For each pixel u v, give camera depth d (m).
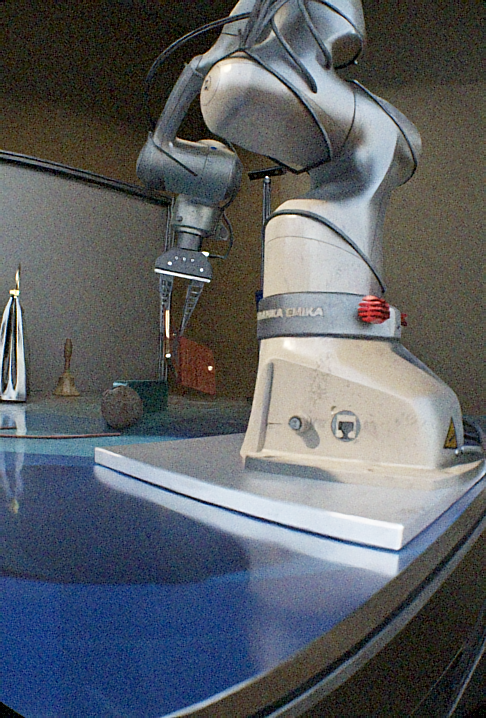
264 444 0.370
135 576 0.178
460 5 1.036
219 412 0.965
